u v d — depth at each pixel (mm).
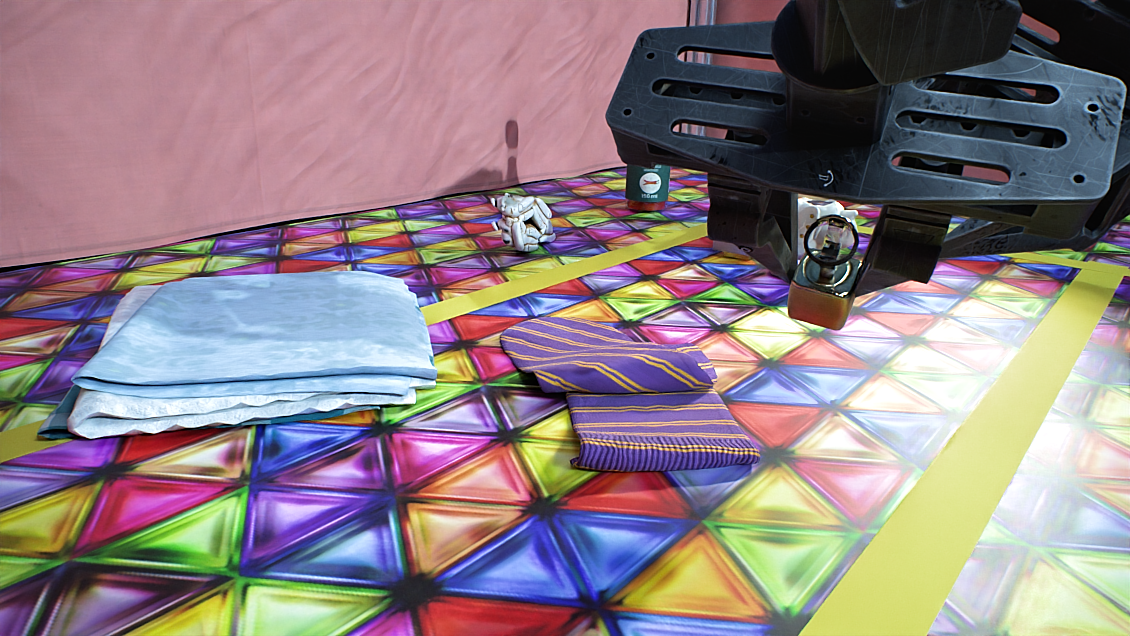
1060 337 504
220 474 320
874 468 338
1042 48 353
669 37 276
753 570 270
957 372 444
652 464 324
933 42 184
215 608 245
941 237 255
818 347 476
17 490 305
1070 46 341
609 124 268
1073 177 218
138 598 248
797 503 311
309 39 737
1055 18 340
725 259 670
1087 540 292
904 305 560
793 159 244
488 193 935
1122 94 224
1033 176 221
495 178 961
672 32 277
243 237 698
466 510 300
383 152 825
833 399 405
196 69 661
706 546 282
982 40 185
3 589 250
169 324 424
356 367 370
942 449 356
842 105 227
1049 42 349
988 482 329
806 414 387
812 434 367
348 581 259
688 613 248
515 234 645
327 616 243
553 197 922
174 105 651
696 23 1201
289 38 723
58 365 420
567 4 990
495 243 702
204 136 679
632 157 283
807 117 238
